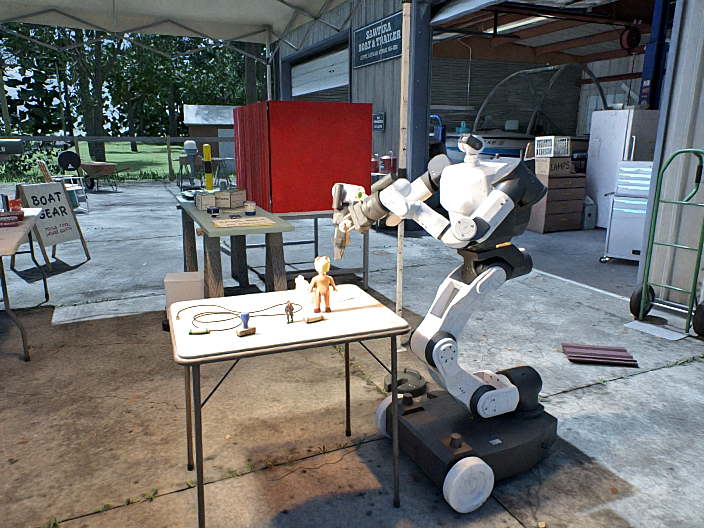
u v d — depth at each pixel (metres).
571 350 3.284
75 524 1.872
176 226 7.963
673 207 3.977
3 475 2.142
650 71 8.722
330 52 10.317
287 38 11.857
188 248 4.599
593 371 3.089
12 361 3.210
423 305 4.276
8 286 4.790
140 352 3.340
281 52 12.305
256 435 2.418
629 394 2.817
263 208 4.367
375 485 2.075
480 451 2.010
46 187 5.468
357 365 3.145
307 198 4.230
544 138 7.312
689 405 2.708
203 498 1.668
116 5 4.724
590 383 2.939
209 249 3.394
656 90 8.881
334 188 2.027
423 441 2.053
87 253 5.811
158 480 2.105
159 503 1.975
